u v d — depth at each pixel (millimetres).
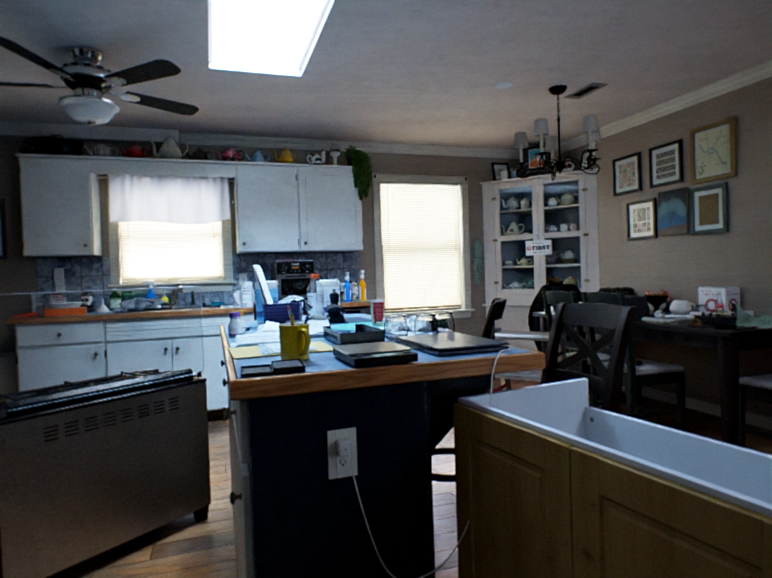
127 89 3538
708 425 3676
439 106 4117
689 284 4100
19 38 2762
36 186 4018
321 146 5029
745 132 3628
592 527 931
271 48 3339
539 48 3102
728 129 3732
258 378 1145
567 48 3115
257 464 1171
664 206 4247
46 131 4205
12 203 4246
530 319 4909
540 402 1442
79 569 2082
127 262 4535
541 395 1443
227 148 4770
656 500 812
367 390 1251
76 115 2883
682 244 4147
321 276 4815
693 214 4015
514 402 1403
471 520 1278
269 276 4889
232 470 2026
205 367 4129
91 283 4422
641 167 4510
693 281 4065
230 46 3260
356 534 1245
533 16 2708
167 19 2614
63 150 4137
